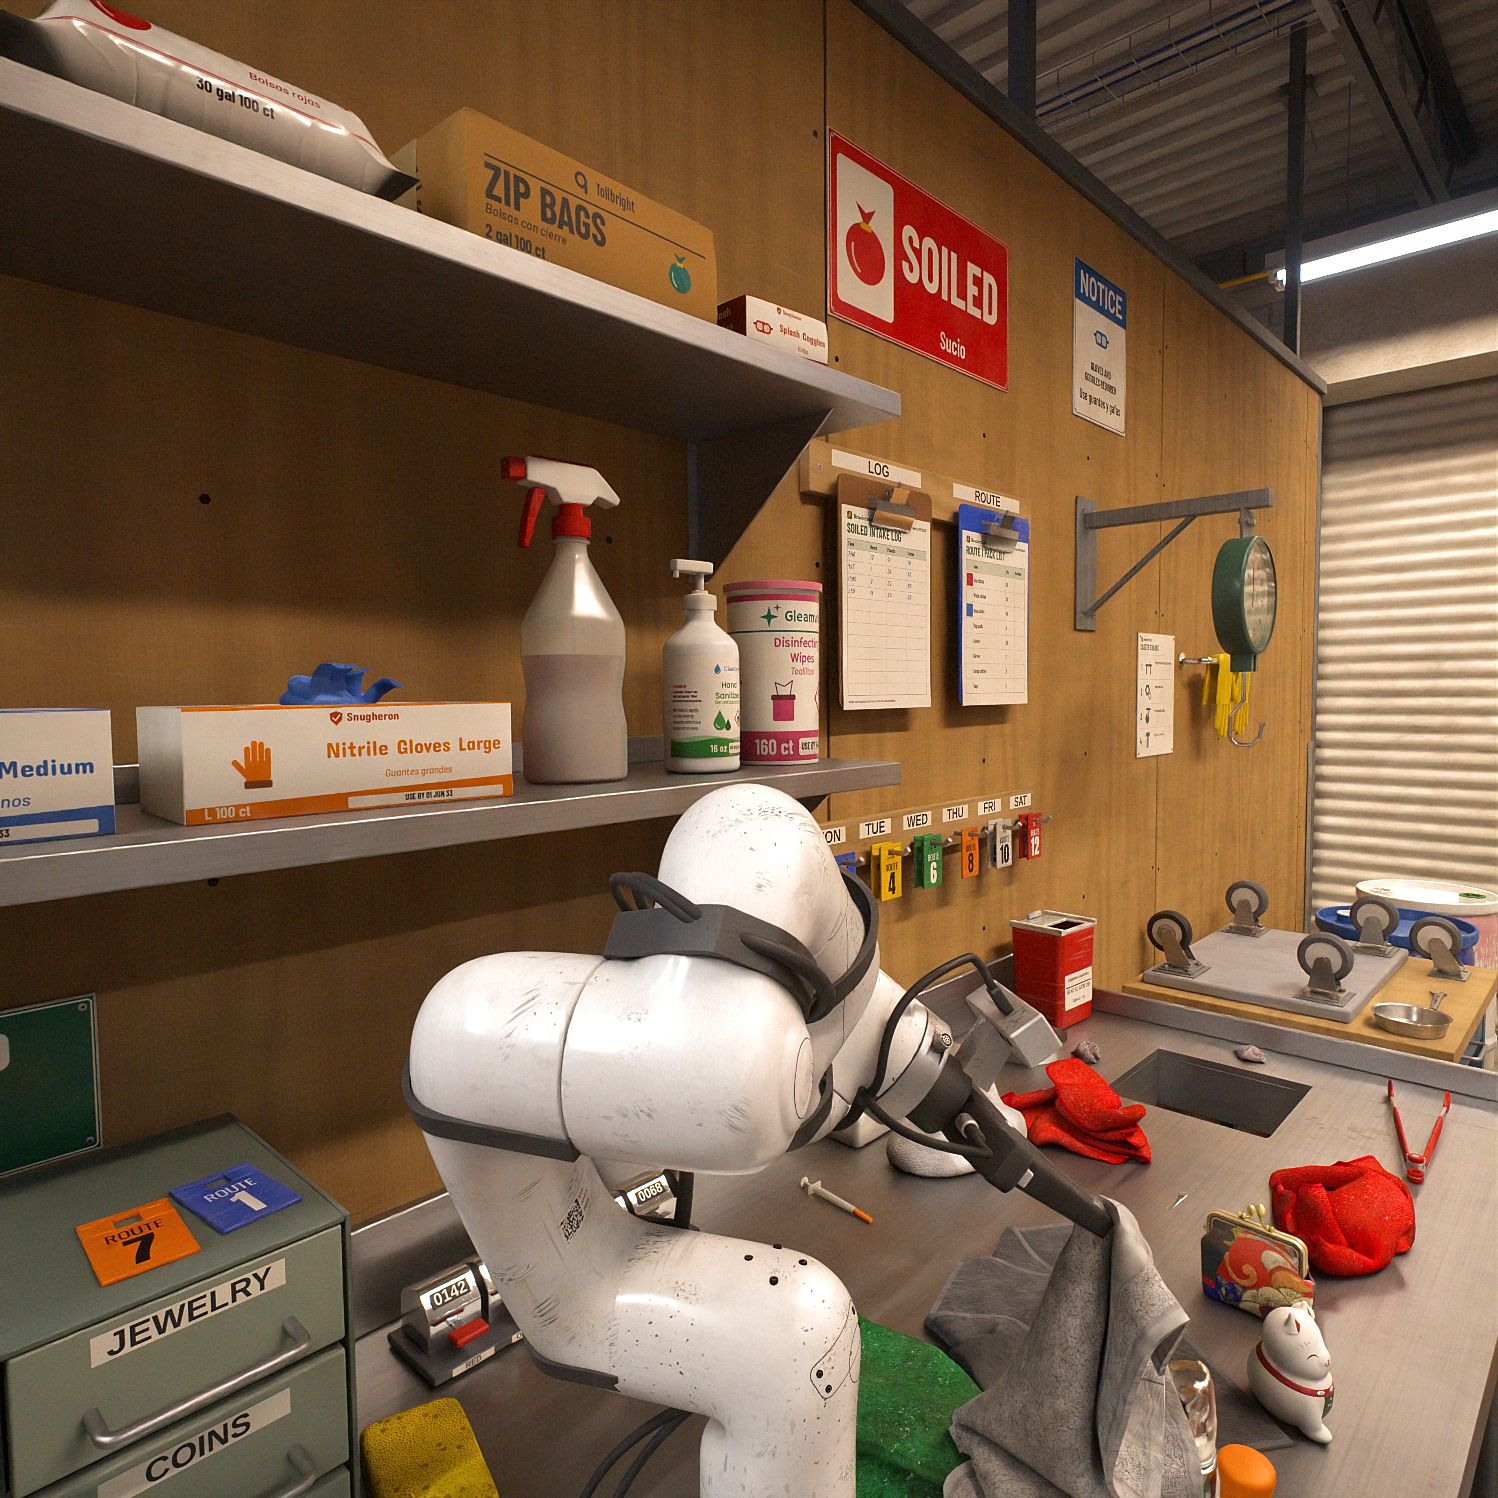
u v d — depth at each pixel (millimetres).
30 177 543
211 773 605
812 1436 451
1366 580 4111
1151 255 2118
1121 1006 1689
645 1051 358
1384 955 2229
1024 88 1796
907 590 1416
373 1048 881
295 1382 591
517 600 976
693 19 1123
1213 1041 1567
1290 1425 754
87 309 704
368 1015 876
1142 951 2210
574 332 785
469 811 676
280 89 596
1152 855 2235
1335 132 3754
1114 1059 1495
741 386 929
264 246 629
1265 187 4097
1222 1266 903
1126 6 2997
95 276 671
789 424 1043
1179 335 2253
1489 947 2817
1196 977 2085
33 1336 498
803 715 1030
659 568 1112
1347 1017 1864
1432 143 3425
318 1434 603
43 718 539
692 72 1124
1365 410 4087
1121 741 2085
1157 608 2209
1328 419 4189
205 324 761
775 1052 358
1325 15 2351
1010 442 1693
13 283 672
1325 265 3435
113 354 717
